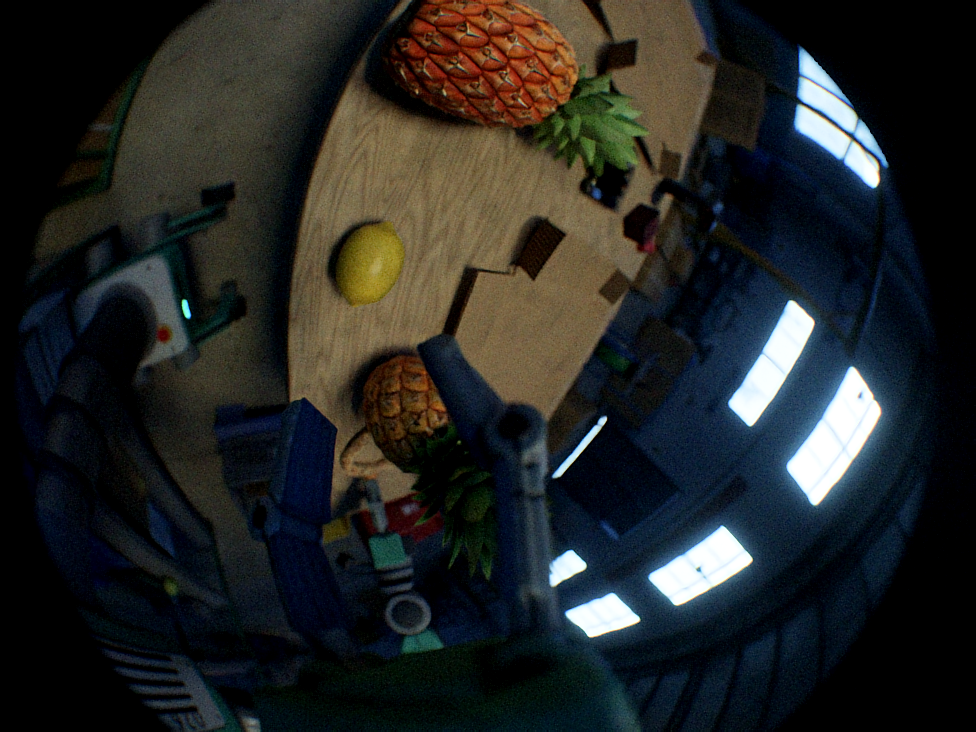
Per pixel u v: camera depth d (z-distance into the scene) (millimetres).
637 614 6754
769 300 3871
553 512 9664
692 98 236
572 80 96
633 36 112
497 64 77
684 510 6004
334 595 55
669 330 3765
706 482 5546
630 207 408
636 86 196
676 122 285
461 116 132
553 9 80
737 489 4783
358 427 352
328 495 81
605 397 4789
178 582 413
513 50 68
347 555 361
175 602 380
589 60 150
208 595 582
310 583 51
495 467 57
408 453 239
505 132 199
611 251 467
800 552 2556
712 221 331
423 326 315
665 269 1951
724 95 614
